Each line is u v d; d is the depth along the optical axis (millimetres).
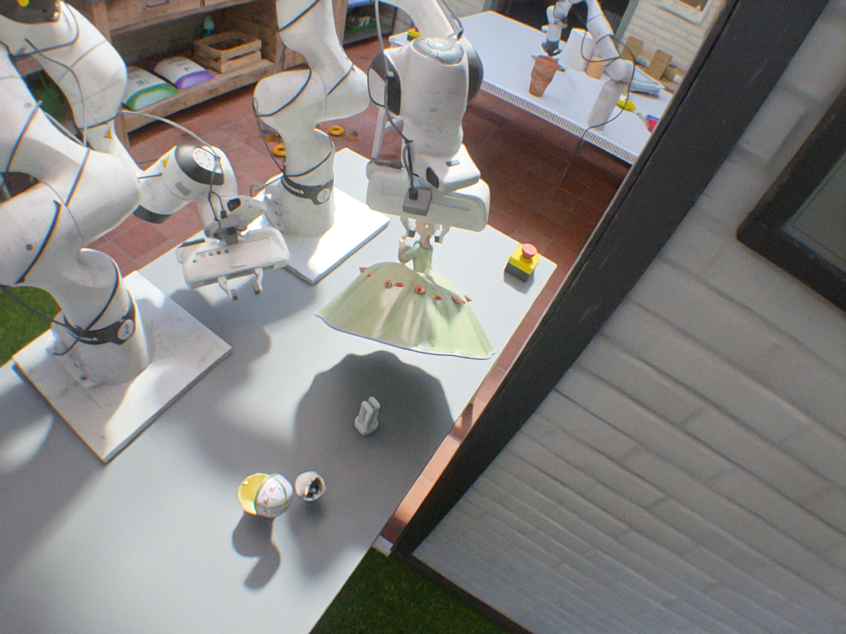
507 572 1097
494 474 843
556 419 665
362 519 758
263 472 769
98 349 720
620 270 461
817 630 630
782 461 492
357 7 4278
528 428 711
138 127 2385
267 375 890
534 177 3138
